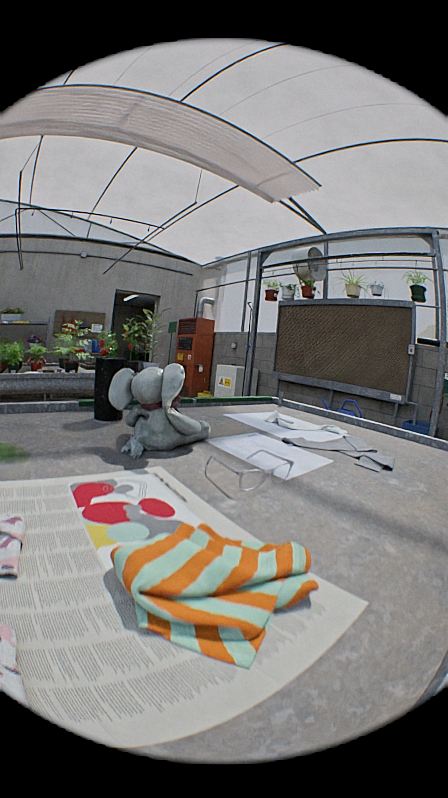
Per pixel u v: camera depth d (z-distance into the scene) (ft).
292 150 6.032
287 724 0.216
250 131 5.495
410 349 7.822
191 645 0.523
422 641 0.379
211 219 12.361
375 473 1.959
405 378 8.246
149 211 12.216
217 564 0.775
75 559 0.797
